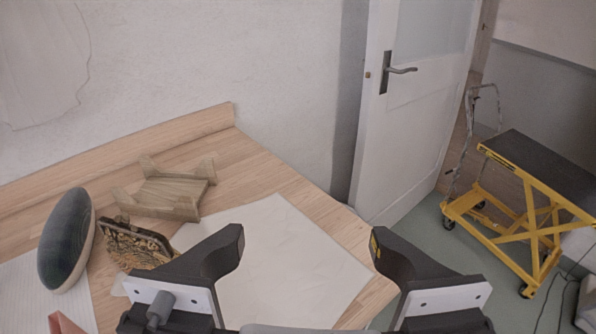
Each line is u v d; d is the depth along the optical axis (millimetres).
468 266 1326
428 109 1233
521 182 1935
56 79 421
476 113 2561
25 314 267
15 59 325
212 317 106
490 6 4257
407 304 104
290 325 306
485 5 4318
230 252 155
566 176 965
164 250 291
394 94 940
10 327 246
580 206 796
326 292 346
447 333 99
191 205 423
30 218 427
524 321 1000
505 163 1091
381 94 885
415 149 1332
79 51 429
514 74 2082
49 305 287
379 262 158
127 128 574
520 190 1849
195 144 668
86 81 433
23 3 290
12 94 370
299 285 355
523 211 1652
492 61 2212
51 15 335
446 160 2216
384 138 1060
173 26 537
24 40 316
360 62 995
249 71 723
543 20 1677
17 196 428
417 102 1121
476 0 1094
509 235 1170
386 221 1487
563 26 1565
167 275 110
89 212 397
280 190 524
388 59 816
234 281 358
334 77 944
